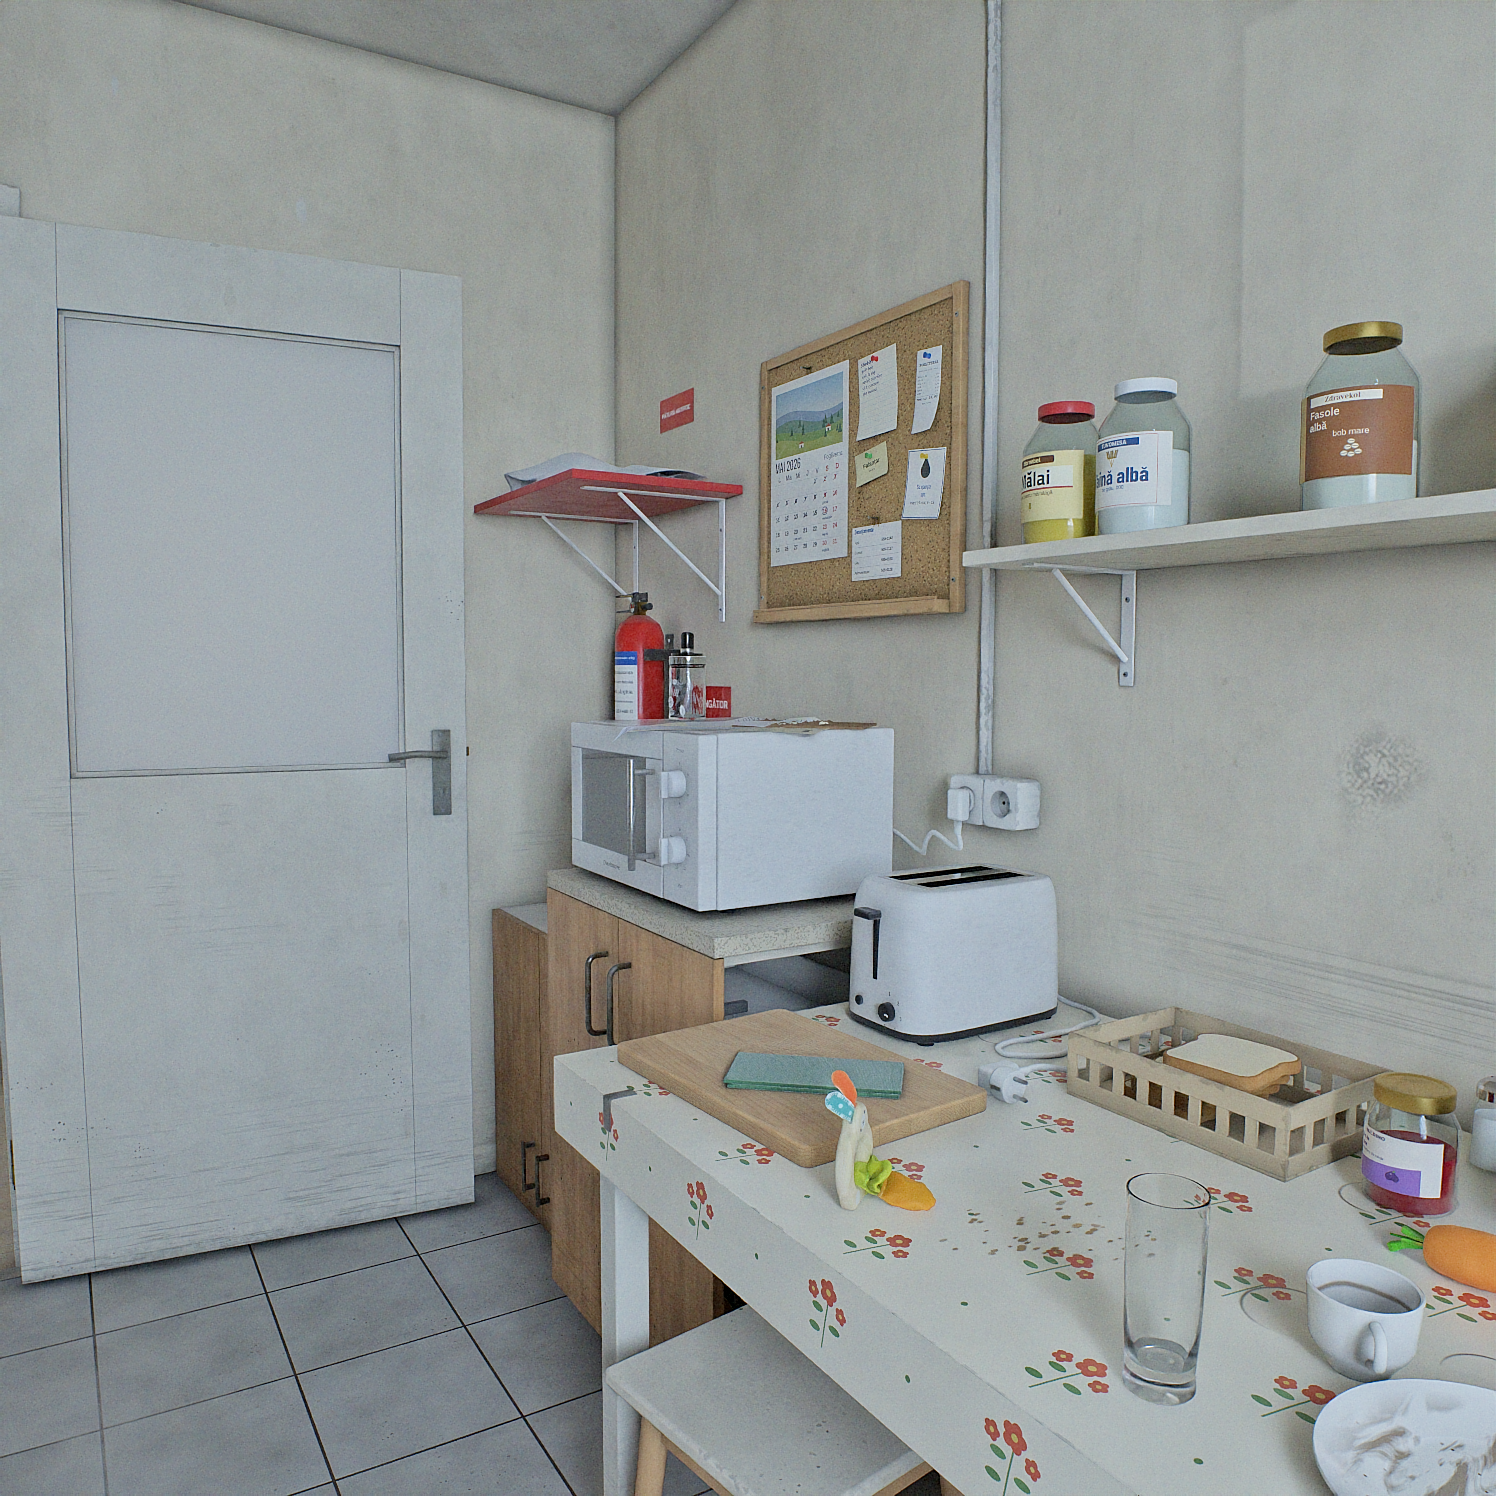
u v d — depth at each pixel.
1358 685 1.209
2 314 2.033
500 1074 2.637
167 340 2.171
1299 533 1.049
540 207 2.622
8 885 2.100
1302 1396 0.702
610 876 1.872
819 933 1.612
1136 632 1.459
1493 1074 1.101
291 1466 1.679
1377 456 1.023
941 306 1.732
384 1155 2.439
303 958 2.341
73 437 2.113
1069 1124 1.142
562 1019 1.987
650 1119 1.154
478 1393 1.865
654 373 2.570
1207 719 1.373
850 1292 0.846
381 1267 2.263
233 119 2.268
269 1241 2.359
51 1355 1.940
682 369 2.458
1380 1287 0.752
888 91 1.836
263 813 2.289
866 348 1.893
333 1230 2.412
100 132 2.146
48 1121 2.153
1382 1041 1.198
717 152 2.302
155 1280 2.195
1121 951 1.497
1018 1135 1.115
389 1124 2.440
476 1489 1.639
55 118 2.104
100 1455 1.689
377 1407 1.824
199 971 2.256
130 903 2.193
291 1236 2.382
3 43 2.050
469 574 2.591
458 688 2.443
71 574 2.128
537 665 2.692
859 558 1.927
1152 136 1.404
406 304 2.342
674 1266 1.653
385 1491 1.631
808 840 1.712
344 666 2.356
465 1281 2.216
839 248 1.965
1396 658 1.173
